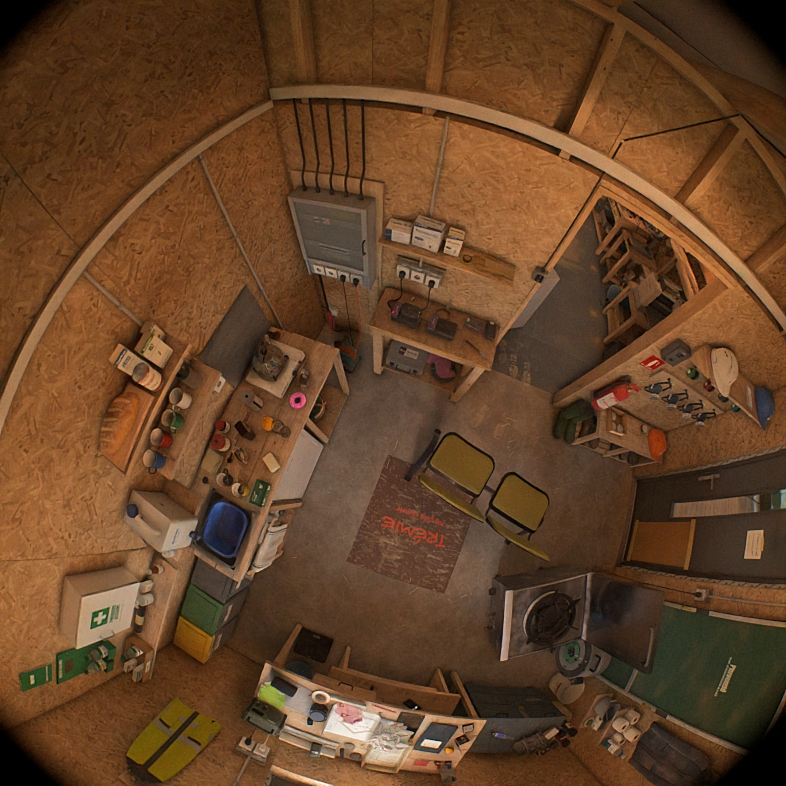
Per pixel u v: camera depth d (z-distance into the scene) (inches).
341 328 113.35
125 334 31.94
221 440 59.21
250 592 77.64
